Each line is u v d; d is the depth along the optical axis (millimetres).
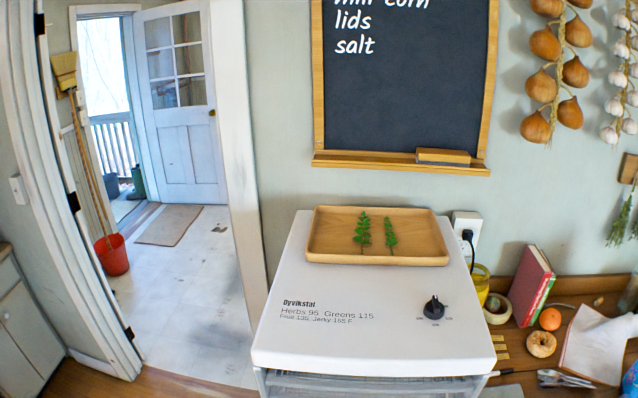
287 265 627
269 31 676
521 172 741
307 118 764
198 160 3196
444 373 432
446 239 684
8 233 1187
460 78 658
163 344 1844
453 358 424
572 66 524
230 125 781
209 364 1739
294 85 731
